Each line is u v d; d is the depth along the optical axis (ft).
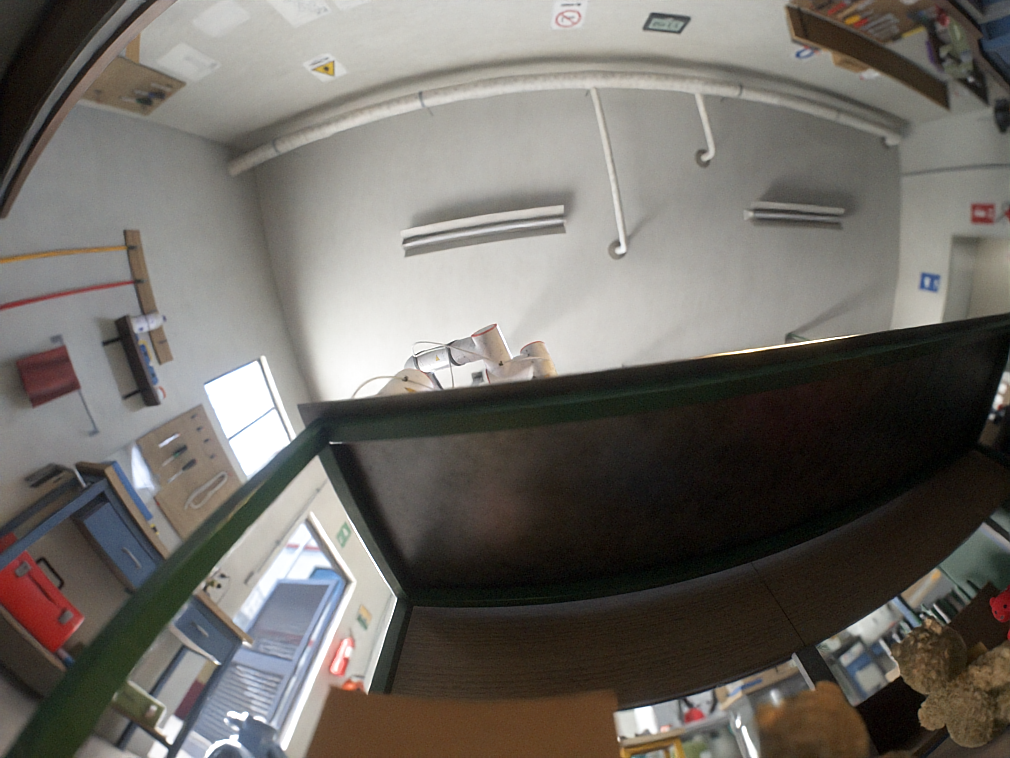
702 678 1.365
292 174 6.285
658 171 6.238
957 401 1.598
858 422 1.658
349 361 8.024
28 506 1.241
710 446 1.706
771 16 2.764
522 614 2.147
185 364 4.420
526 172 6.379
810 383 1.552
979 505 1.228
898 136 4.383
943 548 1.207
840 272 6.724
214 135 4.489
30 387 1.505
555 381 1.571
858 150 5.341
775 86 4.990
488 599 2.099
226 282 5.534
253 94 3.857
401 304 7.478
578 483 1.798
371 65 4.280
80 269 2.318
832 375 1.399
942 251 4.612
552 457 1.732
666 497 1.846
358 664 7.279
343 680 6.358
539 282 7.253
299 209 6.612
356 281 7.278
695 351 7.748
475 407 1.561
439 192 6.554
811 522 2.005
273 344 7.060
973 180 2.889
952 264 4.445
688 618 1.817
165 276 3.969
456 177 6.434
